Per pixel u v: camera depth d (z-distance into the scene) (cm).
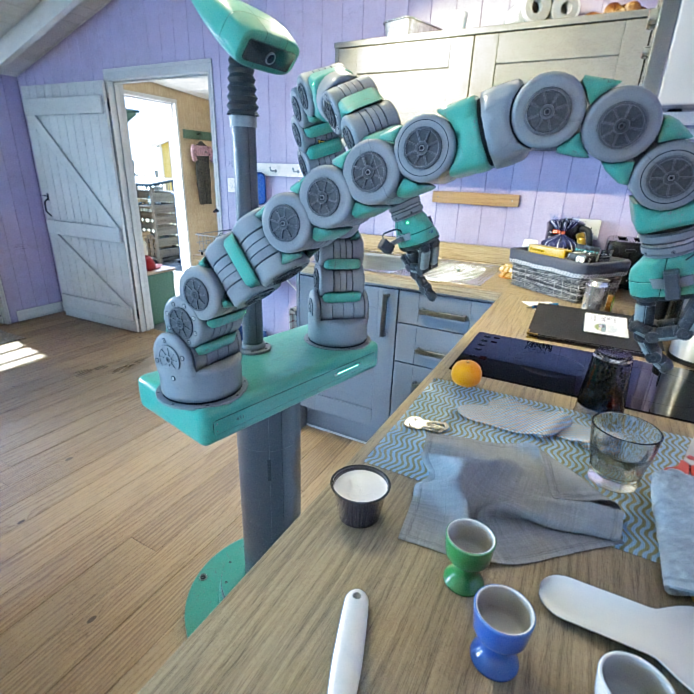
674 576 46.5
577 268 150.4
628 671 34.6
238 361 92.3
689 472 66.2
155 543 165.7
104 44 301.6
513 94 50.2
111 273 363.8
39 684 119.6
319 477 204.6
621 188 191.1
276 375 101.5
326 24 228.7
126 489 192.8
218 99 272.4
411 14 209.0
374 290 194.9
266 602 44.2
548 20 160.1
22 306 390.5
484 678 38.1
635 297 57.0
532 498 58.5
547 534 53.6
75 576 151.3
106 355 327.5
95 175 337.4
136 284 361.1
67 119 332.3
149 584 149.3
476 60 174.9
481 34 172.4
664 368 59.8
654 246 52.5
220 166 286.7
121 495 189.2
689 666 39.1
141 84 446.0
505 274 191.5
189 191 523.9
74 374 296.1
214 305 77.8
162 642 131.3
